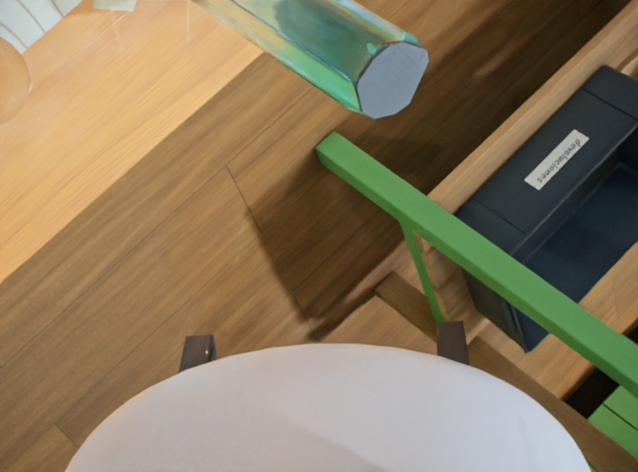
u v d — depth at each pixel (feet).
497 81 7.815
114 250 6.289
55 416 6.658
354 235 7.650
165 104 1.687
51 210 1.649
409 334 8.750
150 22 1.592
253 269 7.146
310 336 7.914
